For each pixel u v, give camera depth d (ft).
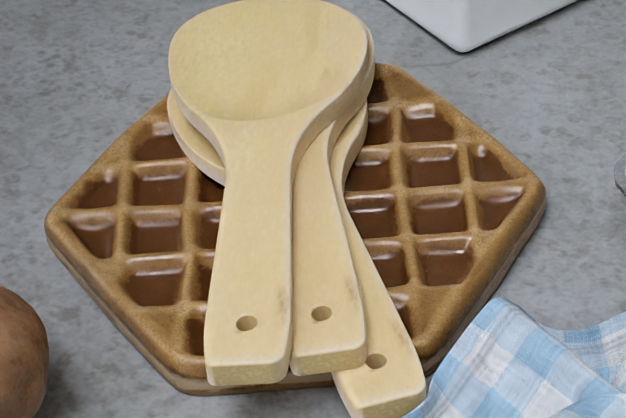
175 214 2.180
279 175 2.069
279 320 1.883
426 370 2.016
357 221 2.184
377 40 2.555
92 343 2.080
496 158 2.261
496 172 2.251
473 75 2.486
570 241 2.210
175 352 1.984
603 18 2.592
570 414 1.764
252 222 2.006
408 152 2.268
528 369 1.936
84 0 2.641
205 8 2.623
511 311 1.958
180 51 2.284
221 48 2.295
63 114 2.425
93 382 2.030
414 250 2.117
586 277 2.158
